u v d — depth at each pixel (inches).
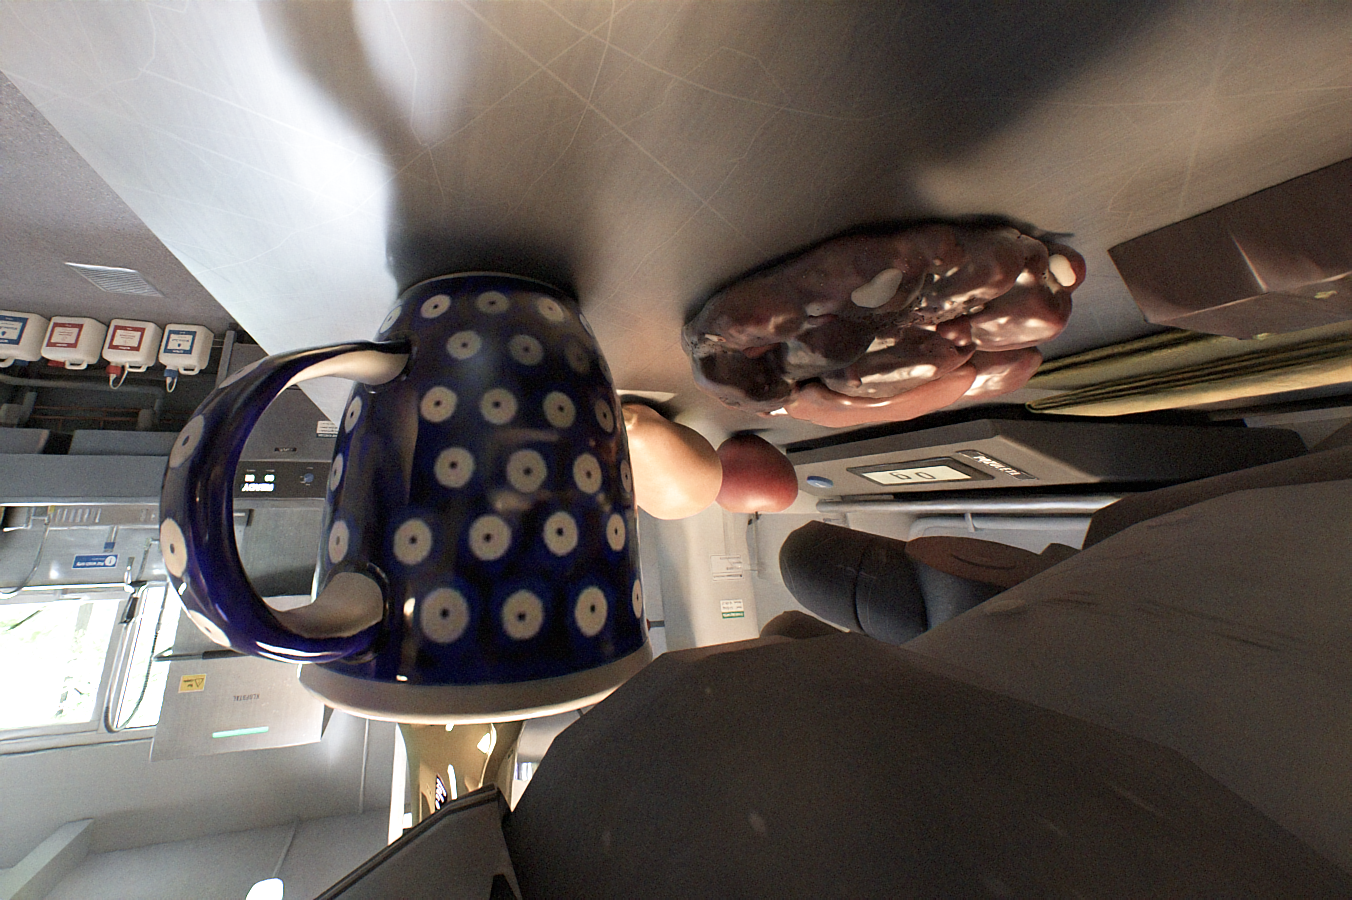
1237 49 2.49
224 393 2.79
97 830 82.88
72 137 2.99
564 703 3.11
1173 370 7.06
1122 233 4.16
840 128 2.98
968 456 11.61
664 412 11.50
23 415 92.08
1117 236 4.21
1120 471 10.80
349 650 3.03
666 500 10.97
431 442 3.58
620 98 2.75
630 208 3.74
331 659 2.96
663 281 4.94
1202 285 3.86
